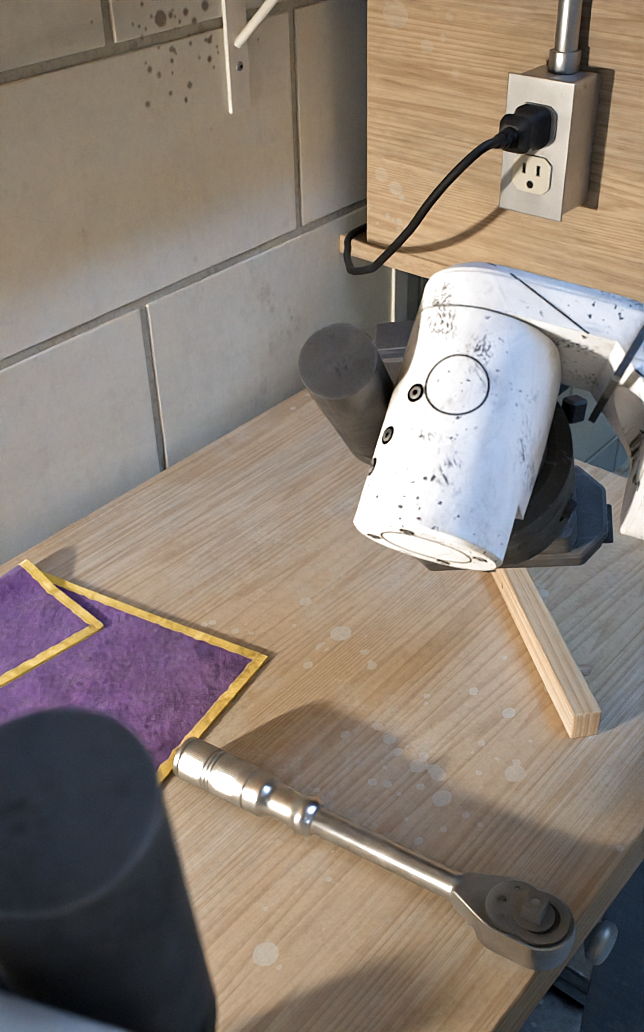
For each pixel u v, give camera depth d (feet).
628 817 2.202
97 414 3.085
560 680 2.417
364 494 1.525
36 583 2.815
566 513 1.817
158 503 3.136
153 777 0.553
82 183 2.761
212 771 2.219
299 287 3.566
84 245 2.837
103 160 2.786
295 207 3.424
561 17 2.720
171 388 3.277
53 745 0.566
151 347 3.160
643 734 2.381
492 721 2.422
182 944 0.628
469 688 2.506
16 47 2.487
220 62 2.965
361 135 3.529
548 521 1.761
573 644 2.619
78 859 0.524
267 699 2.492
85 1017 0.605
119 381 3.104
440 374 1.490
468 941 1.985
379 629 2.677
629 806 2.224
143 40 2.758
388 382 1.601
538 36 2.860
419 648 2.619
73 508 3.146
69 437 3.036
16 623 2.700
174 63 2.847
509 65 2.951
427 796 2.256
